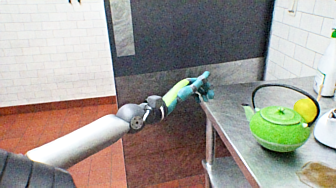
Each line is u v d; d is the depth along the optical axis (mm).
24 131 2797
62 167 592
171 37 1614
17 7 2721
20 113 3131
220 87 1211
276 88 1178
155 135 1852
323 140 815
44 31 2836
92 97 3189
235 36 1719
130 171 1913
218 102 1085
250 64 1825
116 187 2042
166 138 1885
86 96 3179
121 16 1495
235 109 1029
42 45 2886
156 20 1553
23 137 2702
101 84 3149
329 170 732
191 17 1599
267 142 763
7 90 3019
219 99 1108
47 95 3105
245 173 764
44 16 2782
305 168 740
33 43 2866
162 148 1908
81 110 3133
